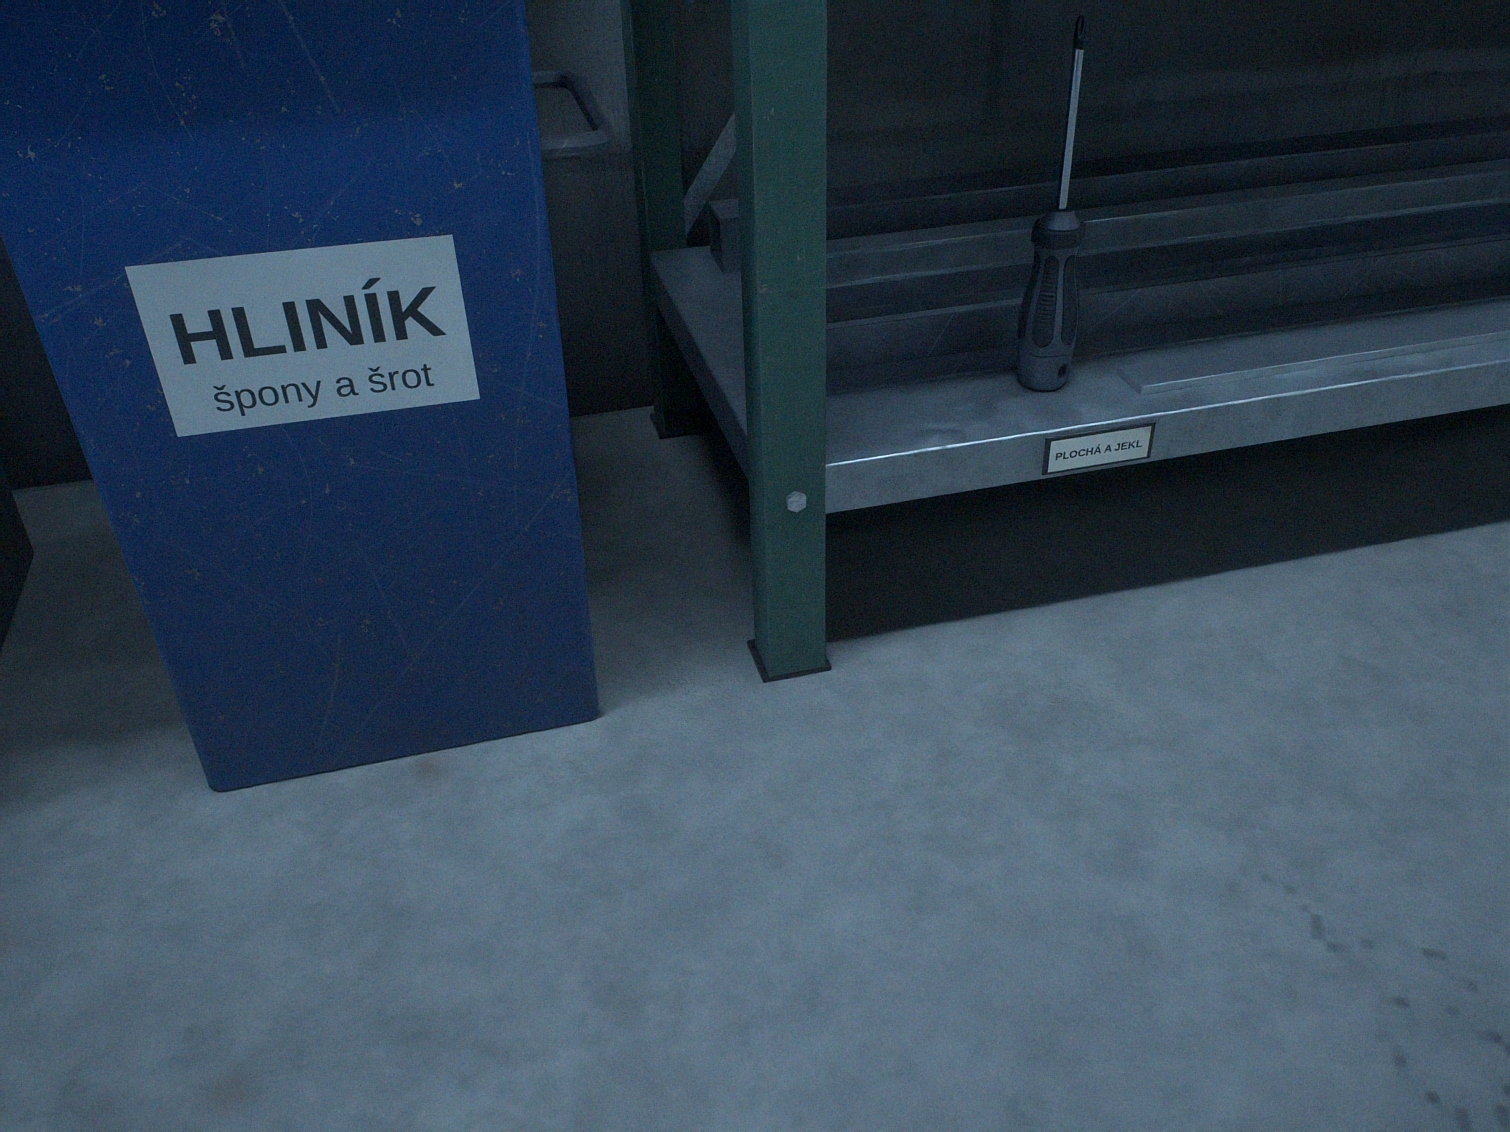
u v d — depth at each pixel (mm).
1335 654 796
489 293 599
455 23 534
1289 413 784
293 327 583
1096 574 871
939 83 1002
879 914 632
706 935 623
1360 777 708
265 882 656
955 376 800
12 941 628
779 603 750
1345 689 769
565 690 735
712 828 681
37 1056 575
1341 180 1019
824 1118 544
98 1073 567
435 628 689
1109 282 916
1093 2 1001
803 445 698
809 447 699
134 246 548
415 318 595
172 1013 593
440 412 624
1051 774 712
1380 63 1095
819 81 597
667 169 962
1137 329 849
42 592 870
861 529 921
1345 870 653
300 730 701
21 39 497
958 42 989
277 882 656
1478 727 740
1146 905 636
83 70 508
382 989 601
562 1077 562
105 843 680
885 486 732
